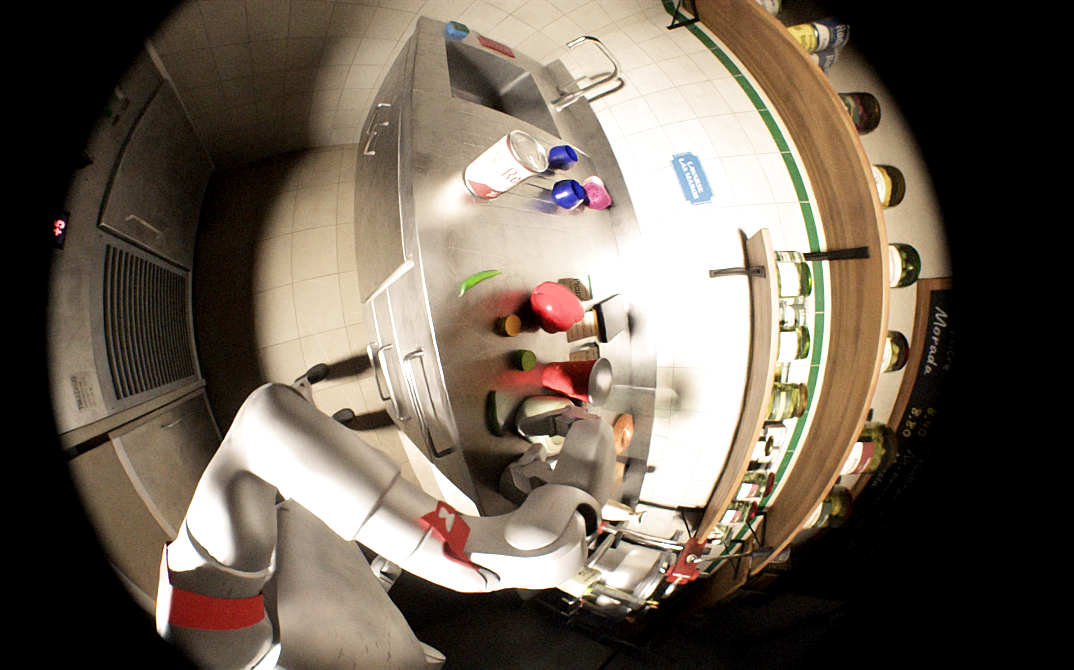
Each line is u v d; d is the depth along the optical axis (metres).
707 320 0.499
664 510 0.614
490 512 0.347
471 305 0.342
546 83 0.547
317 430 0.092
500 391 0.370
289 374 0.755
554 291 0.369
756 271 0.261
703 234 0.453
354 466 0.091
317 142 0.703
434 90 0.285
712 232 0.428
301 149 0.671
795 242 0.189
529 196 0.424
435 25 0.236
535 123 0.574
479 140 0.354
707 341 0.507
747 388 0.392
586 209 0.567
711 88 0.181
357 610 0.055
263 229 0.628
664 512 0.613
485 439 0.349
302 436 0.083
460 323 0.330
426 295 0.300
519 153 0.262
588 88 0.426
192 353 0.274
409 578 0.907
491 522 0.114
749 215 0.307
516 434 0.389
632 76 0.368
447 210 0.318
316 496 0.069
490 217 0.364
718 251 0.429
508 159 0.265
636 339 0.690
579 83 0.532
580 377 0.356
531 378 0.413
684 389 0.581
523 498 0.312
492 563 0.081
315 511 0.066
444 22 0.251
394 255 0.424
